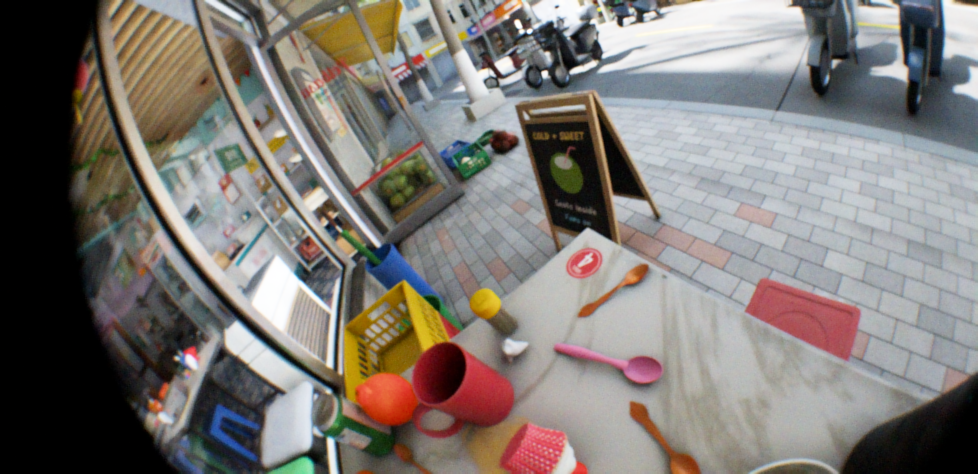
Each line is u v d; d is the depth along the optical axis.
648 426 0.194
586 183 1.160
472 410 0.222
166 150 1.282
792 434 0.116
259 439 0.579
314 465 0.325
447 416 0.269
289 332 0.687
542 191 1.400
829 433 0.093
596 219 1.206
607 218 1.154
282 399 0.516
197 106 1.497
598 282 0.385
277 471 0.243
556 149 1.207
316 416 0.184
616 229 1.137
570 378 0.277
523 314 0.386
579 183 1.190
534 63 5.036
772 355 0.192
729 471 0.121
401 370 0.729
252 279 0.766
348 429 0.190
